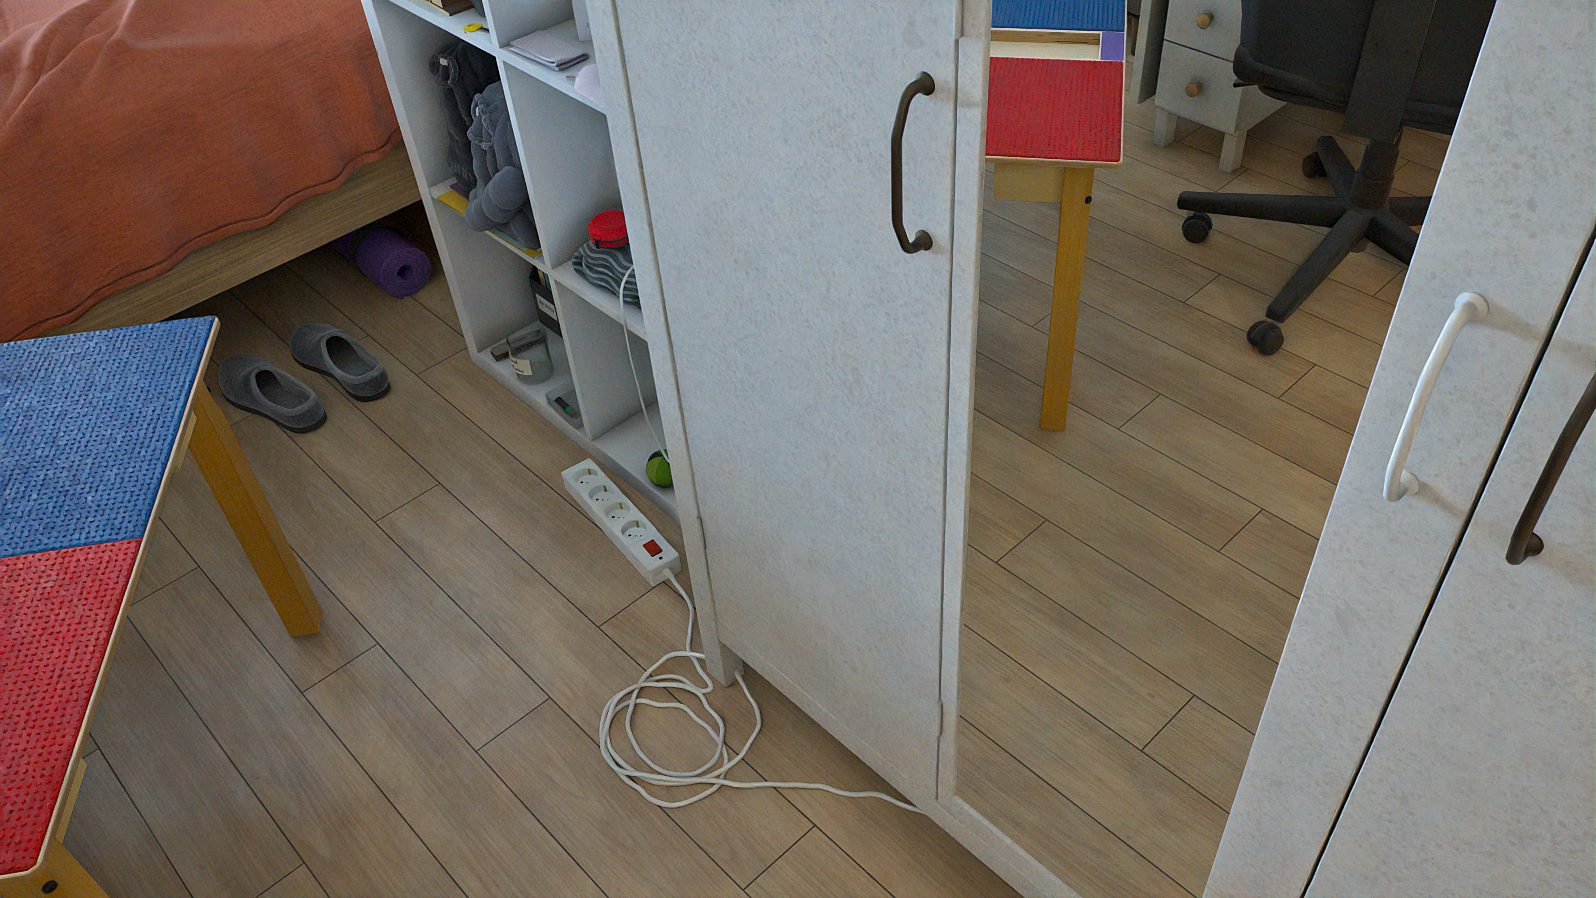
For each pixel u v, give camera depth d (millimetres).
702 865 1580
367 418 2258
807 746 1700
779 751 1697
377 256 2463
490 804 1661
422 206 2784
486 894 1567
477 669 1827
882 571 1263
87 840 1654
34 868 1023
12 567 1274
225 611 1937
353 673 1834
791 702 1754
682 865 1581
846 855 1579
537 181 1787
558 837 1620
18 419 1449
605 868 1584
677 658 1822
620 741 1722
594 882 1571
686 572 1943
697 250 1207
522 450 2172
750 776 1670
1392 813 890
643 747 1713
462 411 2258
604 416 2115
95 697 1150
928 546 1172
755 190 1081
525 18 1649
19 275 1909
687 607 1892
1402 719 836
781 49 957
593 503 2010
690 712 1743
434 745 1734
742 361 1254
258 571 1787
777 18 941
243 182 2069
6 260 1892
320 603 1938
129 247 1993
